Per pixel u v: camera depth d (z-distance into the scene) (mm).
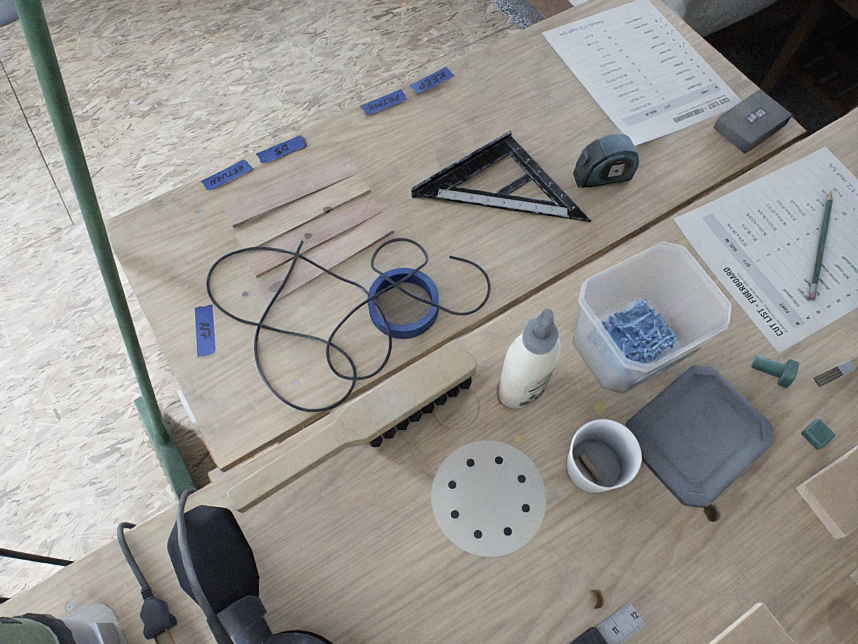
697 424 724
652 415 729
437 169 961
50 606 645
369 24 2231
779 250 834
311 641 600
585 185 938
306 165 962
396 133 990
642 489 702
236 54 2165
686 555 672
